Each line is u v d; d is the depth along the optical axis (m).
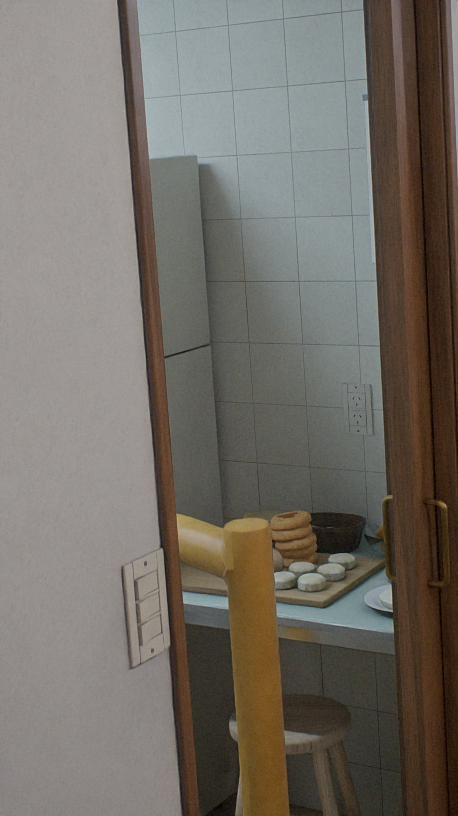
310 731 3.061
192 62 3.443
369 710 3.526
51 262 1.488
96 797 1.592
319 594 2.969
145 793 1.670
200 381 3.501
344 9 3.203
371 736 3.537
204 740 3.586
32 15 1.446
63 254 1.503
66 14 1.490
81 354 1.536
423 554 2.374
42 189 1.471
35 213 1.463
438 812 2.471
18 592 1.467
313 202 3.339
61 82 1.488
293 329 3.434
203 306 3.497
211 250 3.517
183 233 3.412
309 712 3.164
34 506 1.482
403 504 2.346
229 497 3.631
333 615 2.884
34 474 1.480
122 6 1.558
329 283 3.357
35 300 1.469
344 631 2.835
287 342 3.450
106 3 1.545
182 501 3.459
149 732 1.672
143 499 1.641
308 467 3.486
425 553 2.380
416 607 2.370
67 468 1.524
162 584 1.670
